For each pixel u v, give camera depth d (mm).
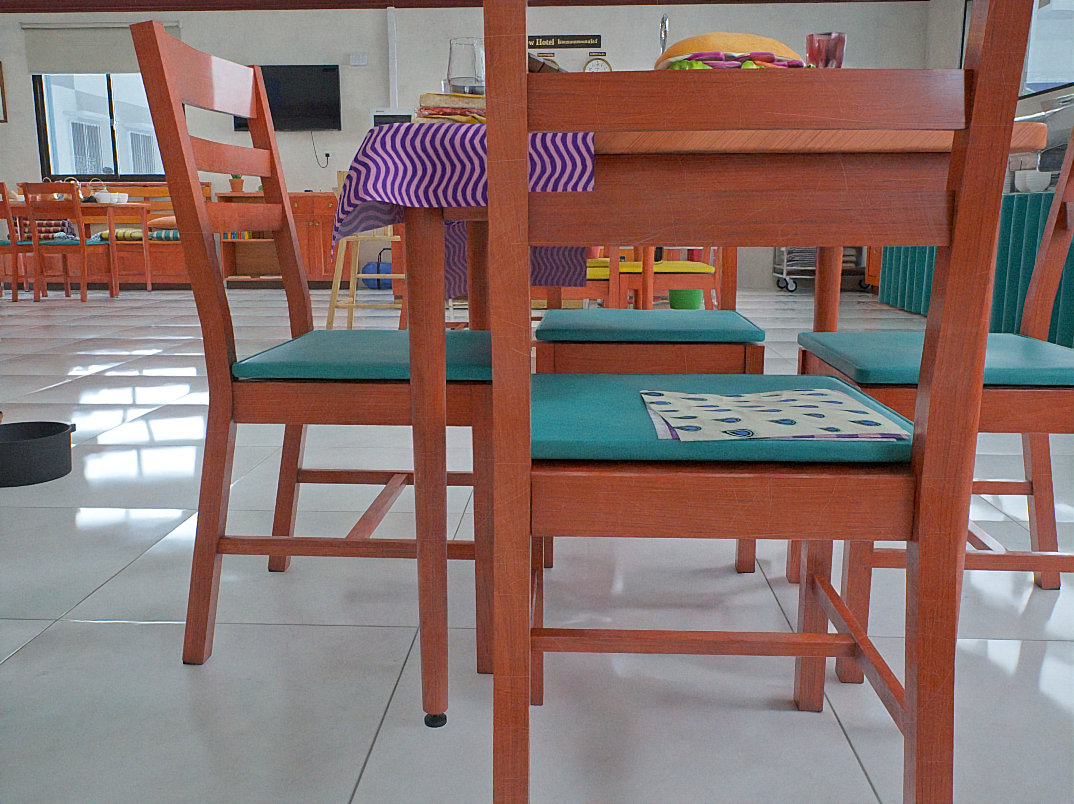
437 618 1209
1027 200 4693
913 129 744
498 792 859
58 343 4972
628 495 859
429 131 1055
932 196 764
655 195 764
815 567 1237
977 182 750
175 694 1328
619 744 1200
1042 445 1641
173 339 5124
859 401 1024
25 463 2340
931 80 731
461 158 1054
